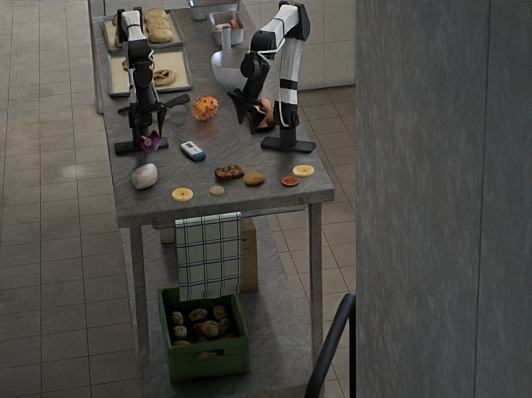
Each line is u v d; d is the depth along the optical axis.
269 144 4.241
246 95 3.940
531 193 1.262
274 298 4.735
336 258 5.517
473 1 1.391
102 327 5.080
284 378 4.264
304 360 4.356
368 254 2.044
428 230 1.664
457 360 1.581
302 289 5.290
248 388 4.219
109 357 4.883
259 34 3.948
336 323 2.499
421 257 1.712
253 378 4.270
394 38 1.753
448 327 1.609
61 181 6.326
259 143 4.279
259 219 5.317
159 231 5.252
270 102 4.606
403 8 1.690
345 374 4.721
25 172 6.439
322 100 7.164
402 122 1.750
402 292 1.837
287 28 4.051
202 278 3.890
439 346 1.661
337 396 4.598
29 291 5.359
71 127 6.945
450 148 1.530
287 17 4.040
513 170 1.310
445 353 1.634
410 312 1.800
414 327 1.785
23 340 5.015
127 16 4.147
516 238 1.319
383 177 1.892
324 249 5.594
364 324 2.124
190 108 4.582
